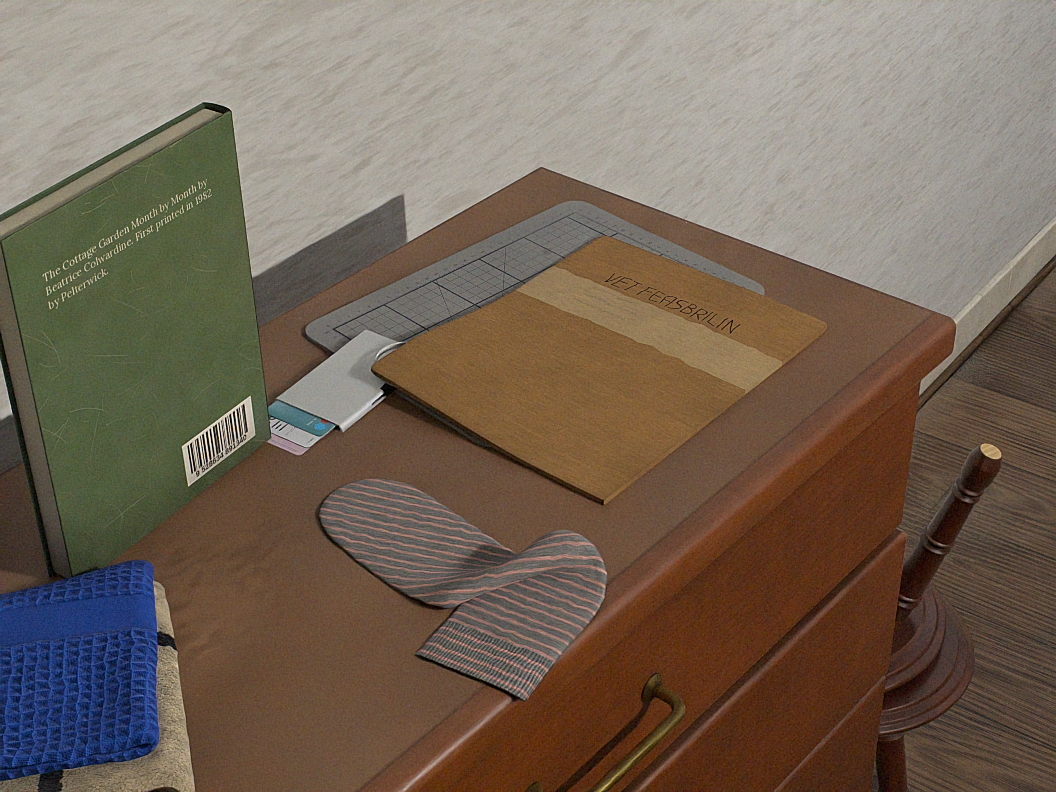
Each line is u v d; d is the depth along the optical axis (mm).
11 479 1207
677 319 1348
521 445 1220
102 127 1371
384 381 1278
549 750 1119
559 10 1834
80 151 1360
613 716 1173
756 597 1286
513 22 1774
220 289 1142
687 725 1272
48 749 944
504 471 1206
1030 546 2815
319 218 1625
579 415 1248
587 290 1385
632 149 2053
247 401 1203
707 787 1327
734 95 2217
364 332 1332
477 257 1439
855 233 2692
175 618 1086
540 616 1080
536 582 1105
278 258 1596
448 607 1084
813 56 2366
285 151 1555
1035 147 3266
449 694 1029
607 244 1445
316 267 1645
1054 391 3170
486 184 1830
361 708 1021
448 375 1274
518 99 1826
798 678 1391
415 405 1272
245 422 1208
